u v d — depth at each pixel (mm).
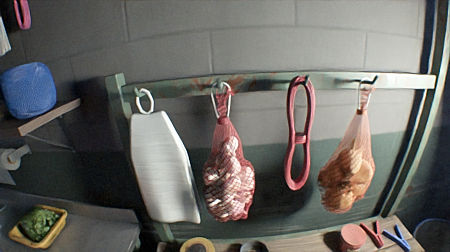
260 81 393
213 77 391
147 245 728
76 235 555
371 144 514
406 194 618
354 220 661
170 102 469
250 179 433
